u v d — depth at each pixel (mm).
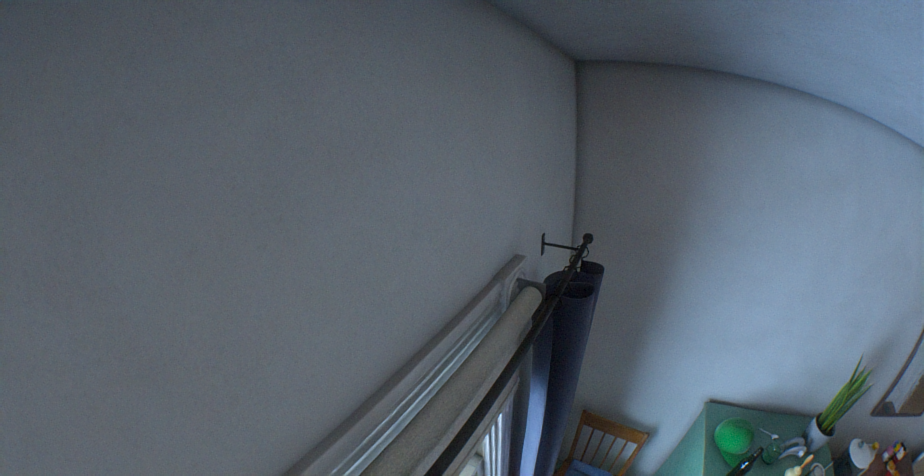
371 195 290
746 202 745
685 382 1095
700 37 401
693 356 1038
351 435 286
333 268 266
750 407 931
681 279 972
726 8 240
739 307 867
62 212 62
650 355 1150
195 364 155
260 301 204
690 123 764
